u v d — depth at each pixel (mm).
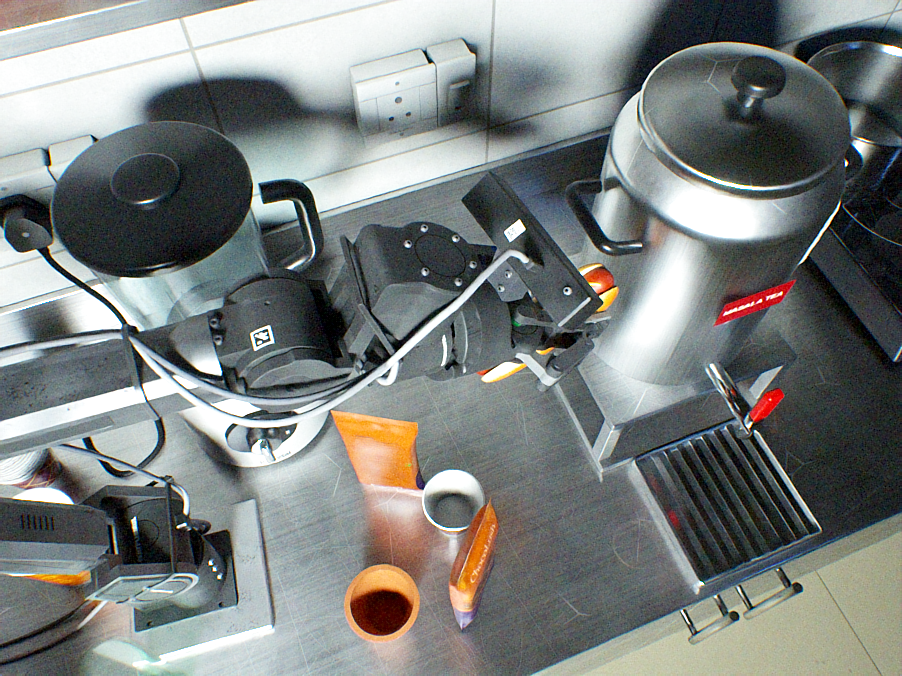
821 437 851
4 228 687
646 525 800
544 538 793
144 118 715
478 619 752
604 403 757
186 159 569
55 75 648
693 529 781
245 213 555
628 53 890
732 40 940
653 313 662
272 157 815
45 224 704
